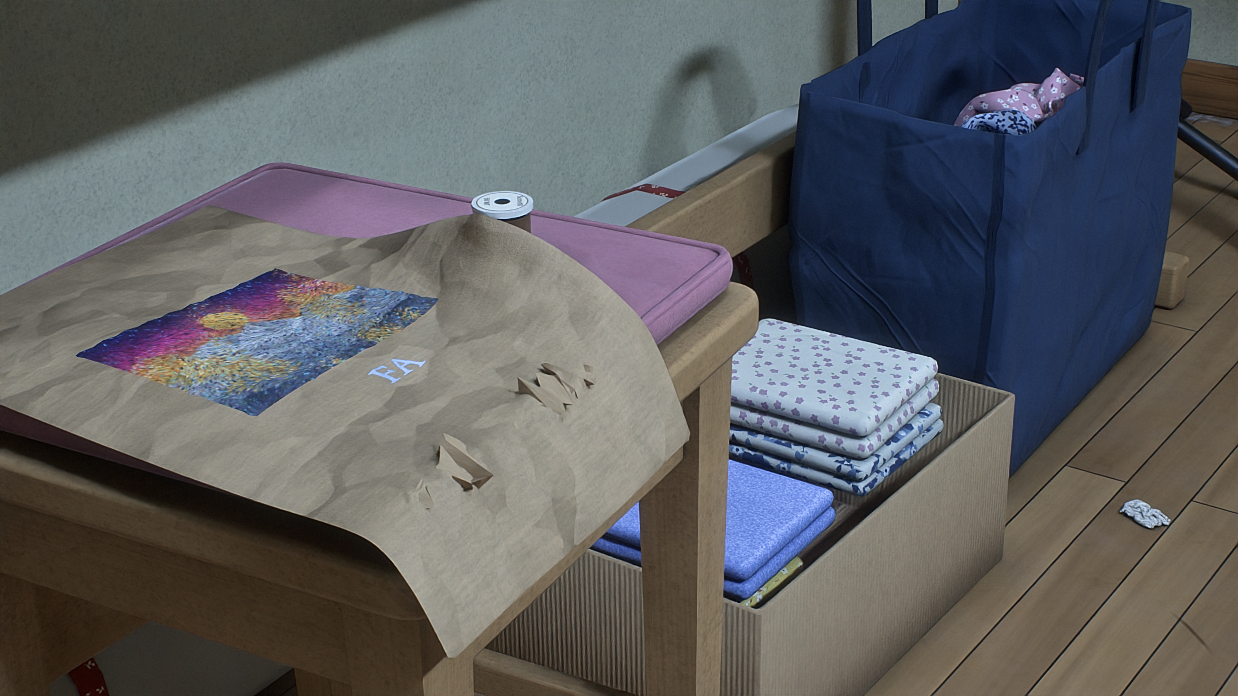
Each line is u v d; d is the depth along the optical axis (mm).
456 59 1747
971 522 1533
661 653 1114
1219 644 1495
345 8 1611
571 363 896
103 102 1421
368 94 1659
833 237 1657
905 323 1652
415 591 774
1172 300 2037
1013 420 1674
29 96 1365
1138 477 1728
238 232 1050
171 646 1282
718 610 1117
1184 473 1733
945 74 1901
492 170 1830
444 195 1104
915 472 1626
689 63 2074
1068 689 1445
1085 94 1632
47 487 872
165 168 1486
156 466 851
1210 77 2575
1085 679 1456
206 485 842
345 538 816
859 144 1614
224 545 831
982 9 1943
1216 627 1516
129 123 1446
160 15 1447
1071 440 1791
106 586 919
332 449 826
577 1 1879
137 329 931
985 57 1970
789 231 1687
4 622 978
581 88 1919
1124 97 1756
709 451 1055
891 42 1771
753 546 1343
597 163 1973
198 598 890
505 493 830
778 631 1296
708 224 1618
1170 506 1682
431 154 1749
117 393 873
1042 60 1954
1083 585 1571
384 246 999
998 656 1484
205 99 1504
